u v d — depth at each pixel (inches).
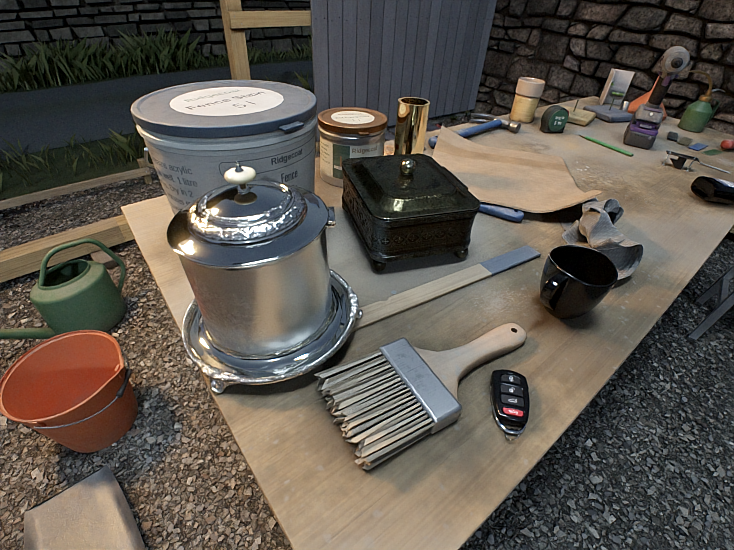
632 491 41.29
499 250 22.67
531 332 17.44
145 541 35.19
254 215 11.88
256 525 36.92
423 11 114.92
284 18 91.62
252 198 12.25
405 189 19.30
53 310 48.72
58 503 35.93
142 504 37.58
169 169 16.50
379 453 11.69
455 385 14.12
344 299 17.32
